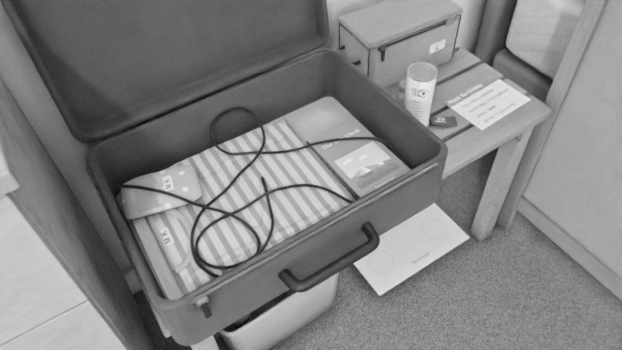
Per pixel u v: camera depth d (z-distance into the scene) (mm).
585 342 1182
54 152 931
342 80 1013
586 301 1249
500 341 1191
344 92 1028
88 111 850
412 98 901
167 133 907
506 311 1239
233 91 930
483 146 986
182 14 850
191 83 926
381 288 1264
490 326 1215
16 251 464
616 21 881
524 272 1306
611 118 972
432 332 1210
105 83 841
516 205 1307
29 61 804
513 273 1305
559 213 1199
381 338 1205
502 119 1033
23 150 631
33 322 535
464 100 1072
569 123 1061
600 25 909
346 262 749
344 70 988
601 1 879
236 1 890
